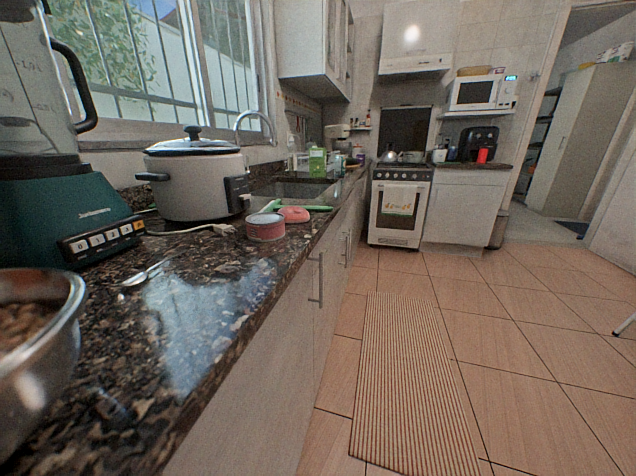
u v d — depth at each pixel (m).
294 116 1.901
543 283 1.869
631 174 2.068
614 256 2.136
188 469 0.241
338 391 1.076
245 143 1.262
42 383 0.136
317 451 0.868
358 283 1.895
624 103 2.845
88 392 0.189
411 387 1.083
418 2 1.873
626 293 1.737
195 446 0.248
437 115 2.378
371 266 2.151
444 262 2.208
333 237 0.928
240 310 0.280
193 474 0.249
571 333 1.384
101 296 0.309
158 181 0.487
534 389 1.075
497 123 2.265
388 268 2.115
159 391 0.189
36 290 0.200
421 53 1.982
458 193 2.084
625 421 0.950
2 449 0.121
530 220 3.336
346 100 2.422
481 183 2.006
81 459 0.149
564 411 0.987
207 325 0.258
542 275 1.979
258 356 0.374
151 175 0.487
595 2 1.828
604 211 2.314
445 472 0.801
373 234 2.424
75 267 0.364
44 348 0.127
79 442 0.157
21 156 0.329
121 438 0.159
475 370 1.167
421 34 1.938
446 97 2.184
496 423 0.948
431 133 2.449
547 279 1.922
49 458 0.150
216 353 0.223
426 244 2.394
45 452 0.153
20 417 0.126
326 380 1.126
